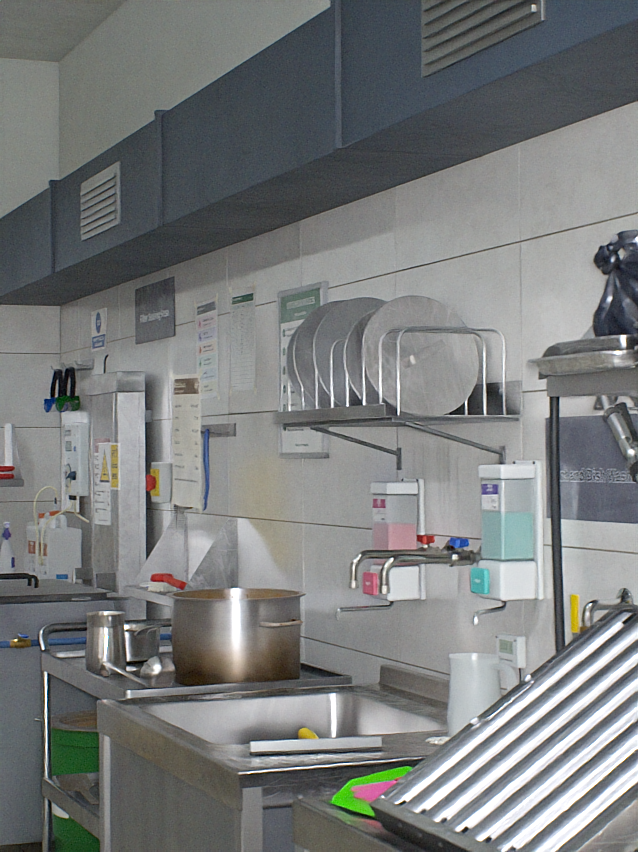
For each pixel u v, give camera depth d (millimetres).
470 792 2318
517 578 3346
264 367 4828
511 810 2202
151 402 5861
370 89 3341
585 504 3217
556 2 2676
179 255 5319
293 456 4575
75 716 5254
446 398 3537
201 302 5353
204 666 4062
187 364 5487
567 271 3280
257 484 4884
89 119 6630
